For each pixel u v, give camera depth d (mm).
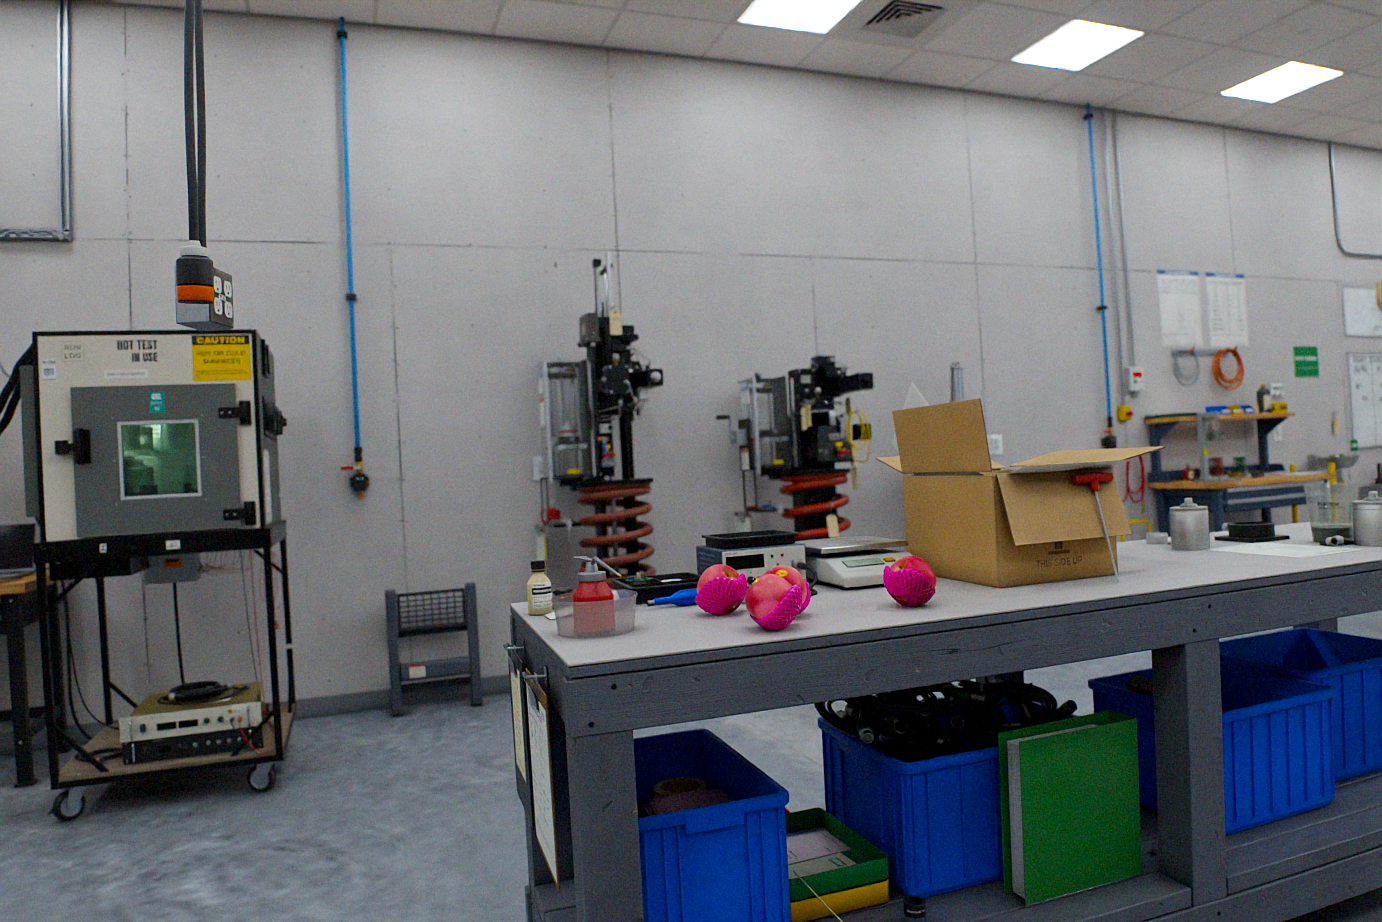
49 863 2789
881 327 5735
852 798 1958
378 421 4671
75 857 2835
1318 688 2077
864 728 1817
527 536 4925
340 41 4598
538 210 4992
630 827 1366
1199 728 1726
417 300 4755
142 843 2944
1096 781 1751
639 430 5161
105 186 4252
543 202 5003
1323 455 7173
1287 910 1790
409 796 3323
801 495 5063
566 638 1545
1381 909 2092
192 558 3869
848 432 4781
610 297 4673
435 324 4784
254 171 4489
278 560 4486
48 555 3129
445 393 4793
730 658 1420
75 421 3166
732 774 1824
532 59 5000
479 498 4841
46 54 4169
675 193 5275
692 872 1530
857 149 5711
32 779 3598
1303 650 2629
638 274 5183
